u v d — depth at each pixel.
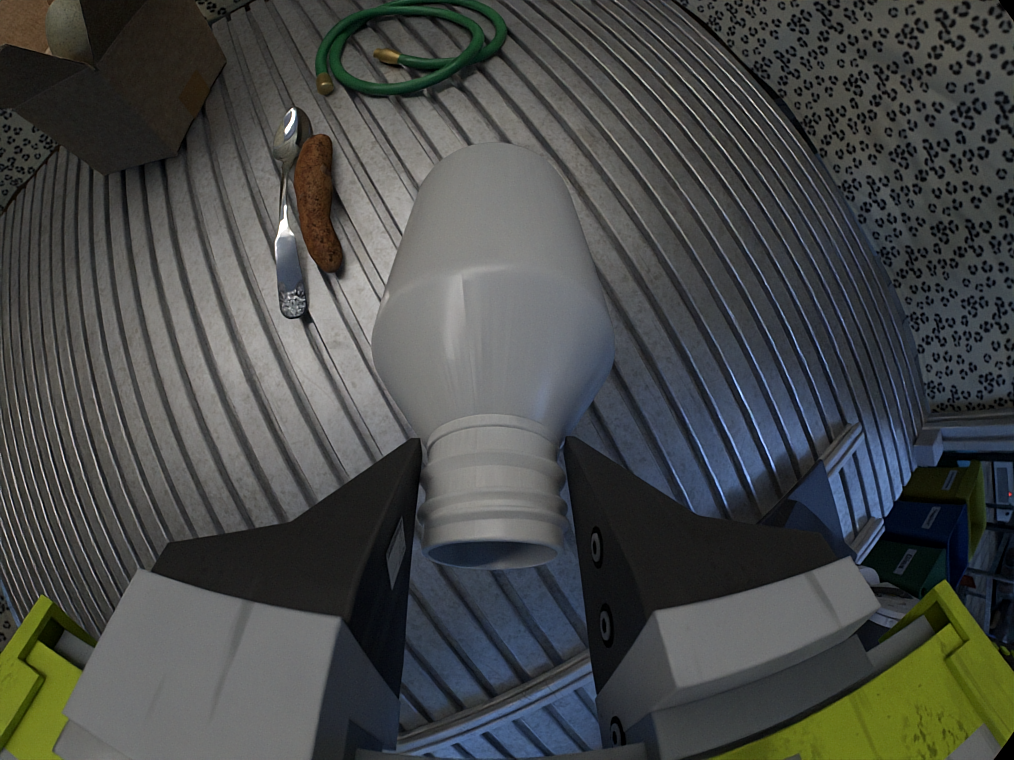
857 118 0.273
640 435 0.298
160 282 0.290
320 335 0.287
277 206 0.295
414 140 0.311
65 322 0.263
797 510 0.261
